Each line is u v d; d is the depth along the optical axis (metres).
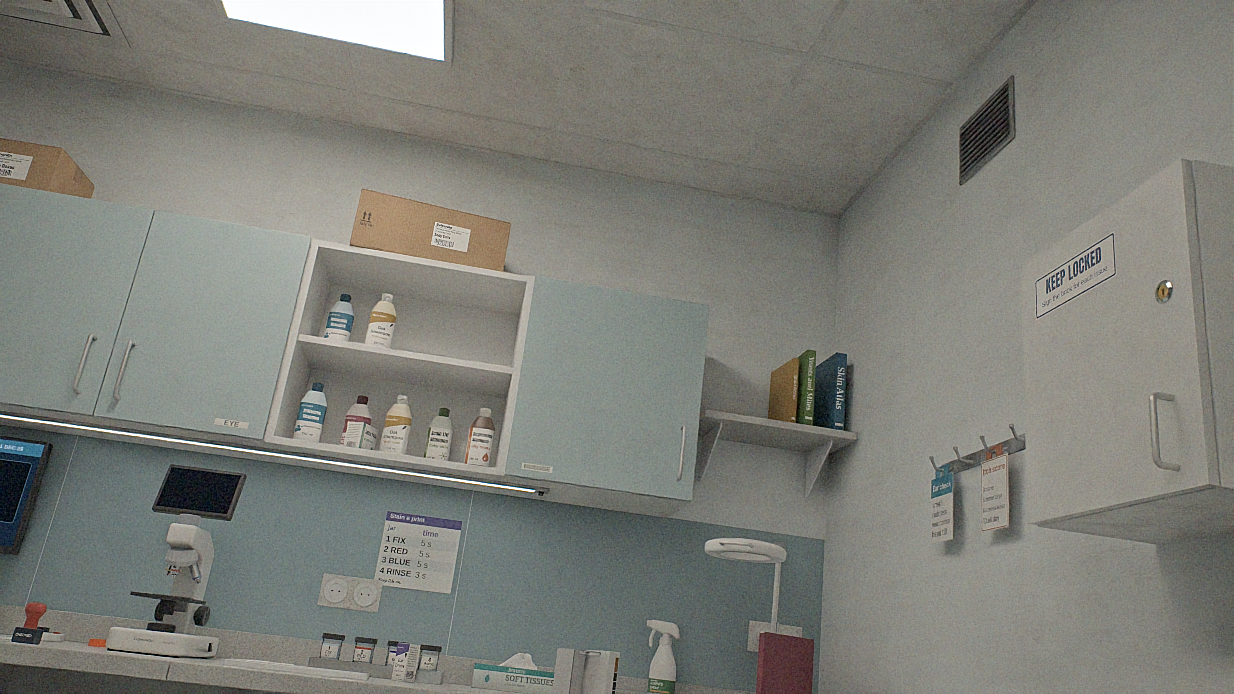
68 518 2.568
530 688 2.497
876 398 2.703
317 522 2.673
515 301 2.829
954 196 2.427
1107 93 1.853
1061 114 2.000
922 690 2.181
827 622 2.791
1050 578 1.779
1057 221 1.949
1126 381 1.321
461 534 2.729
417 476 2.654
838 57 2.451
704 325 2.706
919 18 2.280
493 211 3.048
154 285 2.475
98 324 2.422
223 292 2.500
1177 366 1.229
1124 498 1.287
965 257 2.314
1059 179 1.967
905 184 2.748
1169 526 1.386
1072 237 1.504
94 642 2.257
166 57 2.801
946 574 2.158
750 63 2.515
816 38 2.389
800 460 2.973
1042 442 1.493
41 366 2.368
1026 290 1.610
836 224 3.250
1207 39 1.601
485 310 2.931
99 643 2.258
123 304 2.447
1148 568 1.533
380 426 2.771
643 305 2.692
